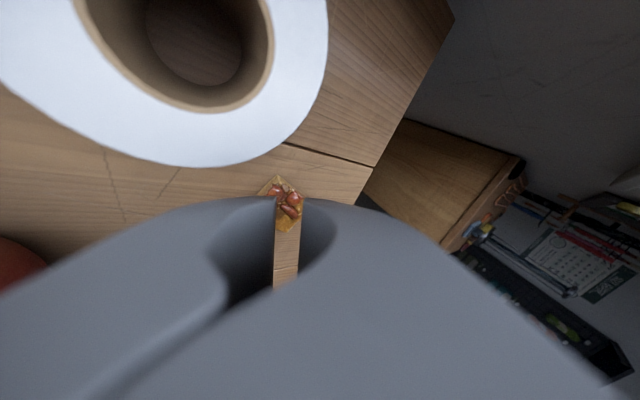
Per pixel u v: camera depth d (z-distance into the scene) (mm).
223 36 93
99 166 94
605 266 1777
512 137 458
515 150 558
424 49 161
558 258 2024
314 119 145
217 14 87
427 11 143
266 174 149
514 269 2298
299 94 71
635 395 1565
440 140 806
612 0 111
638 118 194
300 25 59
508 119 366
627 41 129
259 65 67
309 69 67
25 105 72
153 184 112
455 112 489
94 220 105
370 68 145
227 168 130
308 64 66
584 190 610
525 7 142
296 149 151
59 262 107
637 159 271
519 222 2315
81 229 104
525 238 2255
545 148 418
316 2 57
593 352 1752
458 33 206
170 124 55
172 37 84
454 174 749
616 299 1708
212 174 127
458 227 709
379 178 1039
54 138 81
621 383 1626
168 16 80
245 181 143
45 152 82
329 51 123
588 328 1772
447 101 438
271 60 60
